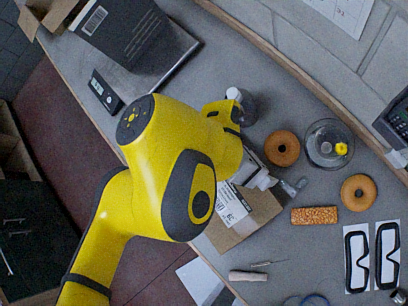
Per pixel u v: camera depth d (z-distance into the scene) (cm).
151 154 29.4
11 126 216.7
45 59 227.5
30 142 219.6
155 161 29.6
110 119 86.7
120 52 72.7
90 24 58.2
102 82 84.7
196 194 30.7
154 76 78.7
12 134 214.8
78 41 96.4
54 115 213.2
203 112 44.7
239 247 70.8
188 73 80.5
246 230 60.0
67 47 97.9
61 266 147.1
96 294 30.0
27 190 171.4
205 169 32.3
